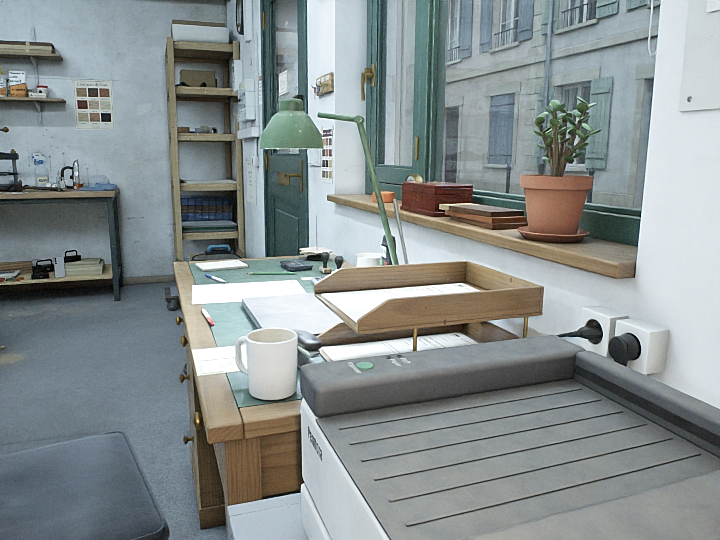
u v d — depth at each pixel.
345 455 0.480
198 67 4.817
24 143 4.478
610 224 1.048
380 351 1.056
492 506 0.410
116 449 1.279
